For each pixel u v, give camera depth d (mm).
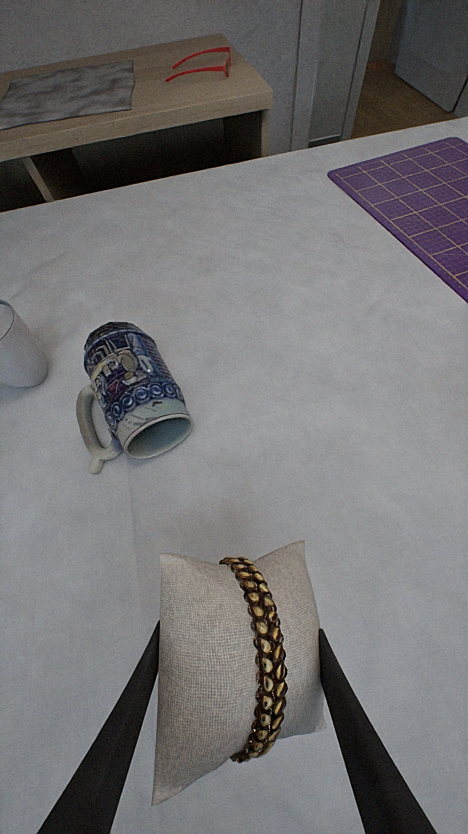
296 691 113
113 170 998
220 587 125
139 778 210
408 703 219
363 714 94
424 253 442
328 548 271
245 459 315
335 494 293
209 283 446
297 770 207
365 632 241
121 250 497
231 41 822
